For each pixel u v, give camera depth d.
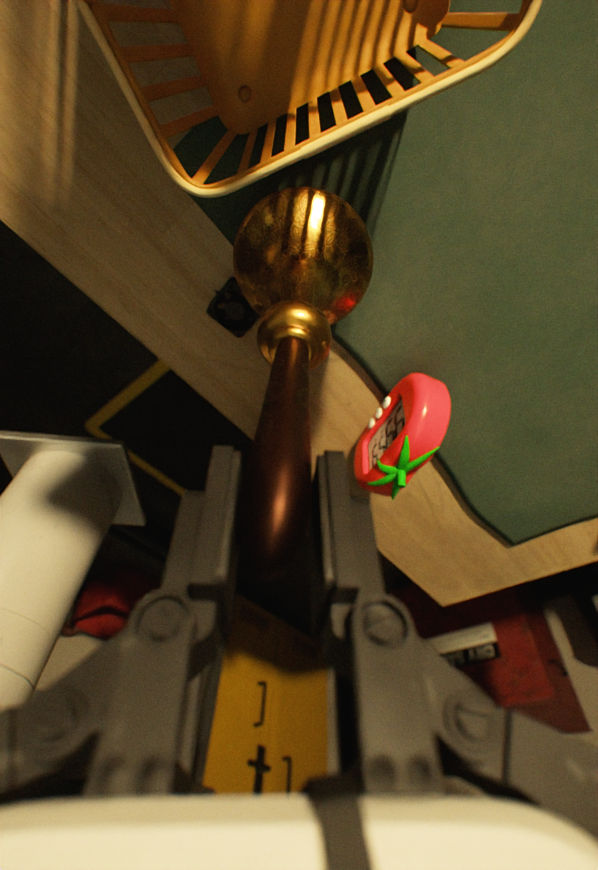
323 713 2.168
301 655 2.237
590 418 0.343
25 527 0.322
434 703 0.078
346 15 0.194
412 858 0.054
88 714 0.073
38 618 0.297
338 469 0.107
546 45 0.200
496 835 0.057
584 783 0.073
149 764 0.064
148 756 0.065
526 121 0.220
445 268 0.270
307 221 0.216
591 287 0.274
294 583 2.180
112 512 0.396
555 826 0.060
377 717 0.071
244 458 1.595
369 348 0.308
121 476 0.401
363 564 0.097
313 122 0.176
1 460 1.663
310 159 0.234
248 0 0.192
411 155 0.231
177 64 0.212
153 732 0.067
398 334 0.300
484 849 0.055
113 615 1.885
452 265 0.269
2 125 0.232
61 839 0.053
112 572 1.750
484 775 0.074
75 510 0.352
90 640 1.976
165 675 0.073
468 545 0.466
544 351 0.306
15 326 1.273
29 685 0.284
